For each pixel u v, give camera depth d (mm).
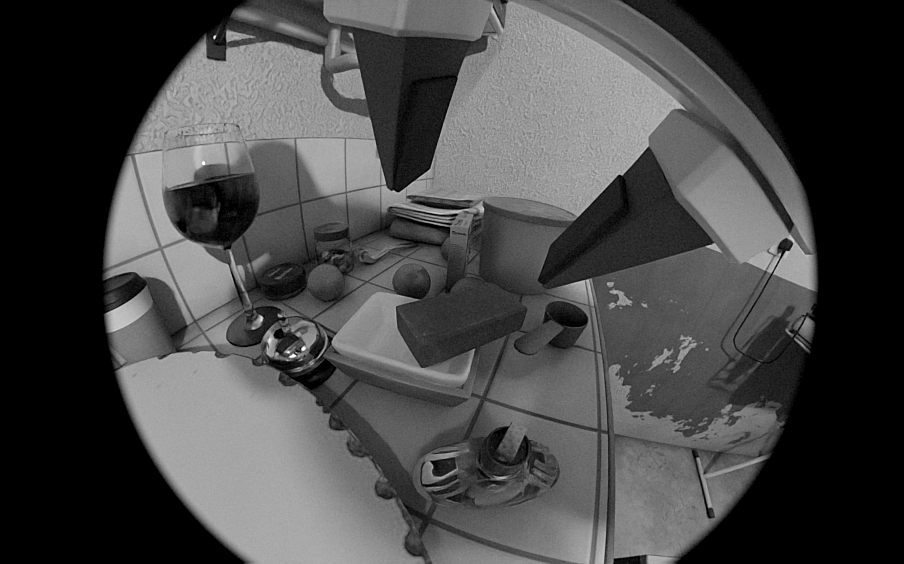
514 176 651
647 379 746
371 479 100
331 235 320
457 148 672
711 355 597
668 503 579
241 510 65
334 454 108
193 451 78
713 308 545
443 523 105
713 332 569
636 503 613
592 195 588
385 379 169
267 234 298
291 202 323
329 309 282
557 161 586
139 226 130
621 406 847
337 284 282
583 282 419
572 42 414
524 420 179
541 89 509
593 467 138
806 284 354
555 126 544
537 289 356
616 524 556
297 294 297
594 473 133
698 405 688
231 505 65
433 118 52
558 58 450
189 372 122
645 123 444
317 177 354
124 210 112
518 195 671
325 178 371
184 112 140
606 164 536
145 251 141
